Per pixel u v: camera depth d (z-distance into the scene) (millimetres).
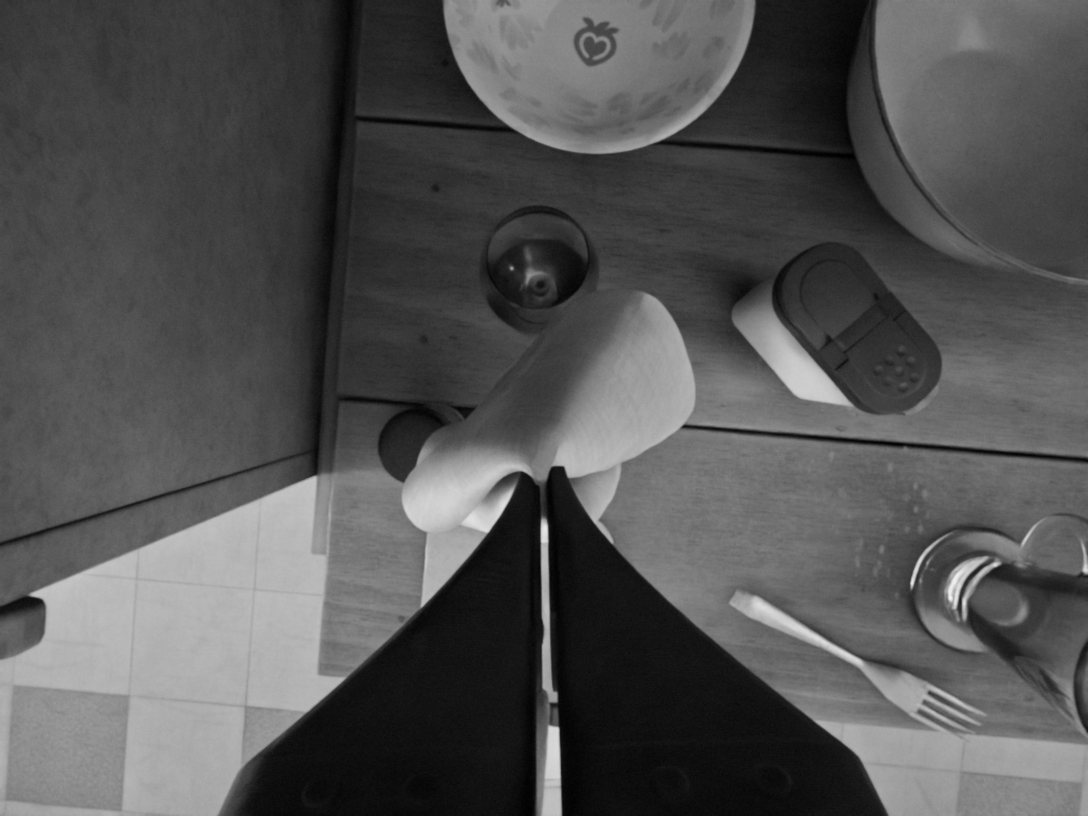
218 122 327
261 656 1379
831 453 470
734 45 402
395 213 473
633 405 234
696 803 82
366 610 480
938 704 460
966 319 467
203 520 345
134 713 1387
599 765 88
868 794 84
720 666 104
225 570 1376
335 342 506
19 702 1391
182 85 294
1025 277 466
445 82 469
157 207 283
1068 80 453
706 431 473
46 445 231
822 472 472
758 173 467
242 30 343
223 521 1373
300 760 90
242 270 364
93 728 1389
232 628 1378
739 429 512
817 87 465
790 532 473
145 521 294
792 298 348
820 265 346
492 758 90
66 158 229
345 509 479
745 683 101
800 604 474
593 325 251
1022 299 466
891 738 1359
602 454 210
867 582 473
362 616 480
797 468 472
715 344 471
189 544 1376
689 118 402
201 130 312
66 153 229
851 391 352
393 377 476
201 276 323
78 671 1387
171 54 284
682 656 106
